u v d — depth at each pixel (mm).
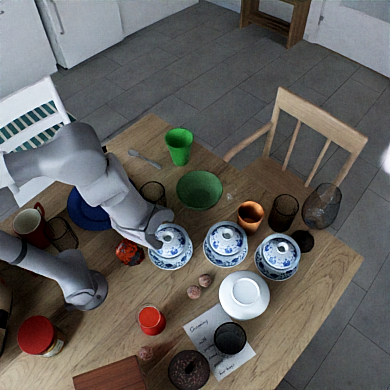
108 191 481
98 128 2159
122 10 2618
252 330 720
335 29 2564
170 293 774
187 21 3035
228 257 754
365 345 1344
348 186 1859
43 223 796
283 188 1194
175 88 2394
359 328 1390
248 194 938
